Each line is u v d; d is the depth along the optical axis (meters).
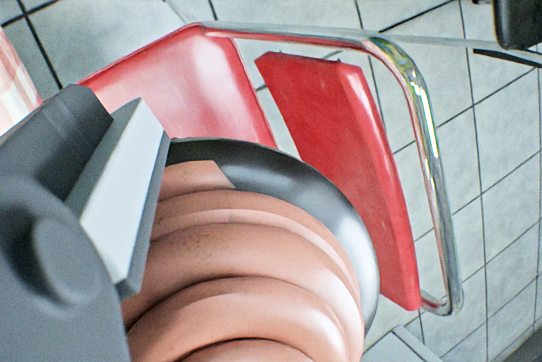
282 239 0.066
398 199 0.511
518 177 1.965
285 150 1.366
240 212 0.068
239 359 0.058
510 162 1.898
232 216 0.067
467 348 2.289
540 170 2.036
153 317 0.057
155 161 0.053
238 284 0.059
